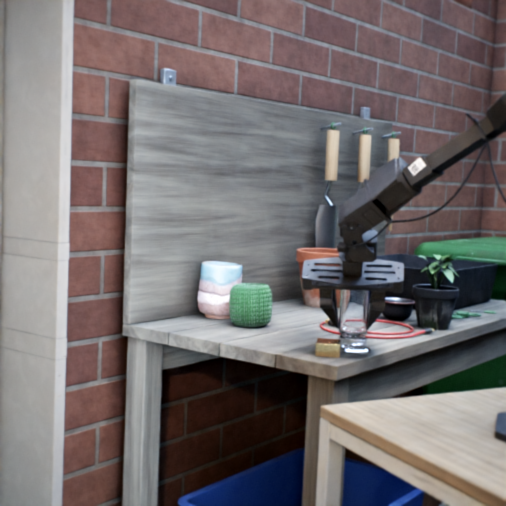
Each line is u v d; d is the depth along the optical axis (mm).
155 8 1438
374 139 2030
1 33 1364
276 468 1705
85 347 1382
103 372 1420
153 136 1421
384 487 1677
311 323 1512
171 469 1586
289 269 1789
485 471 882
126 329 1422
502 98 992
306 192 1814
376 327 1503
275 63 1729
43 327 1348
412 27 2194
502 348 1742
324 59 1874
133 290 1417
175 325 1432
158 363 1441
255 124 1645
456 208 2531
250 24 1650
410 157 2257
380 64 2078
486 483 847
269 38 1704
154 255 1450
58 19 1288
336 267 1243
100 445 1431
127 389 1442
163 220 1460
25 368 1381
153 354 1429
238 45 1627
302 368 1205
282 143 1724
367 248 1166
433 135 2357
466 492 856
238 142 1608
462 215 2572
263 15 1681
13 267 1387
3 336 1413
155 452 1457
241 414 1749
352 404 1122
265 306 1432
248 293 1421
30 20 1328
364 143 1918
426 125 2315
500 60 2636
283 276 1773
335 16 1893
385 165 1151
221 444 1704
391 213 1131
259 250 1696
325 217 1815
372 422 1042
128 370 1438
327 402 1194
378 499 1686
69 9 1291
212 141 1546
